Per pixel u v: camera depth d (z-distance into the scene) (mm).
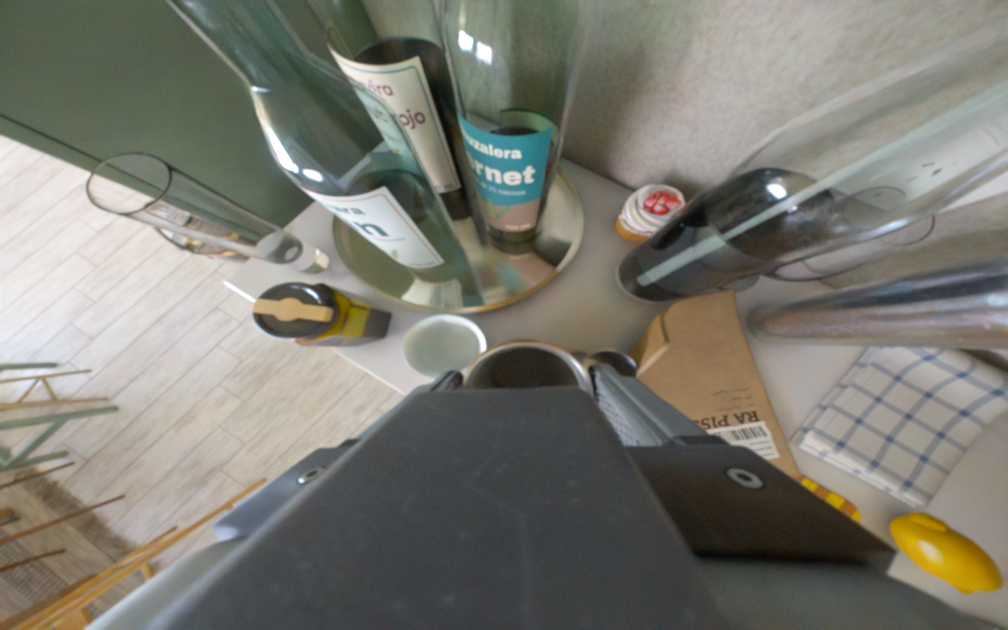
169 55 199
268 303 188
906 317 155
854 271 246
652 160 251
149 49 191
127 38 182
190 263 1322
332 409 1199
